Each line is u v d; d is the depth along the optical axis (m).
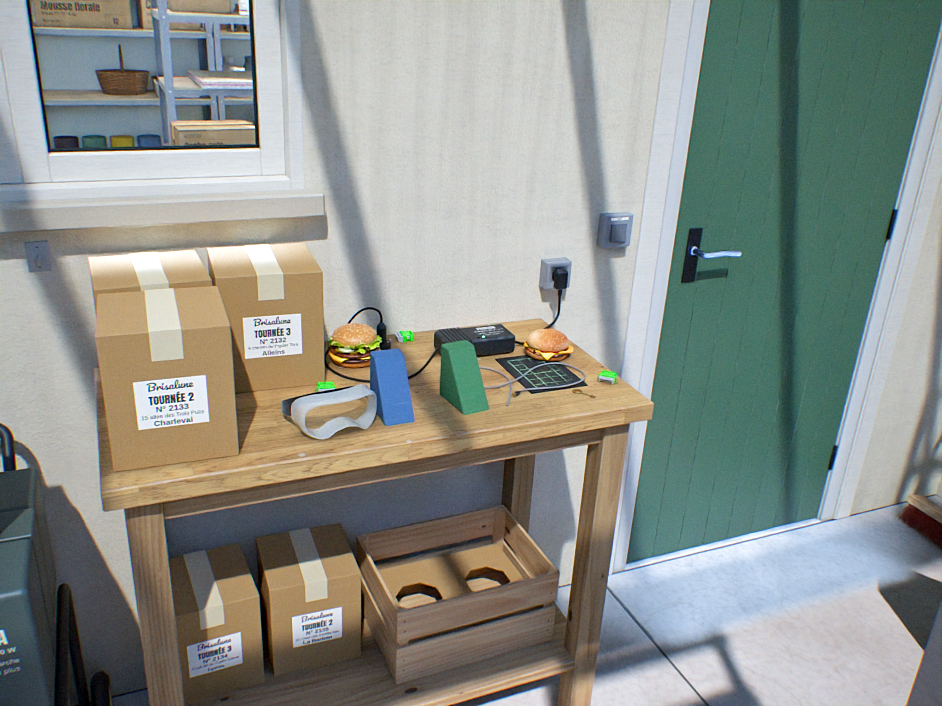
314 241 1.836
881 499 3.026
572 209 2.060
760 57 2.126
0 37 1.513
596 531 1.844
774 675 2.254
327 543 1.963
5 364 1.684
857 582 2.638
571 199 2.048
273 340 1.653
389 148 1.822
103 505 1.344
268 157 1.774
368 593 2.022
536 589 1.961
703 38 2.026
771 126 2.222
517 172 1.964
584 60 1.922
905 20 2.261
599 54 1.930
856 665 2.304
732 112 2.156
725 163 2.209
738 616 2.464
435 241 1.950
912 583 2.647
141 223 1.635
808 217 2.395
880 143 2.394
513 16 1.818
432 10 1.746
